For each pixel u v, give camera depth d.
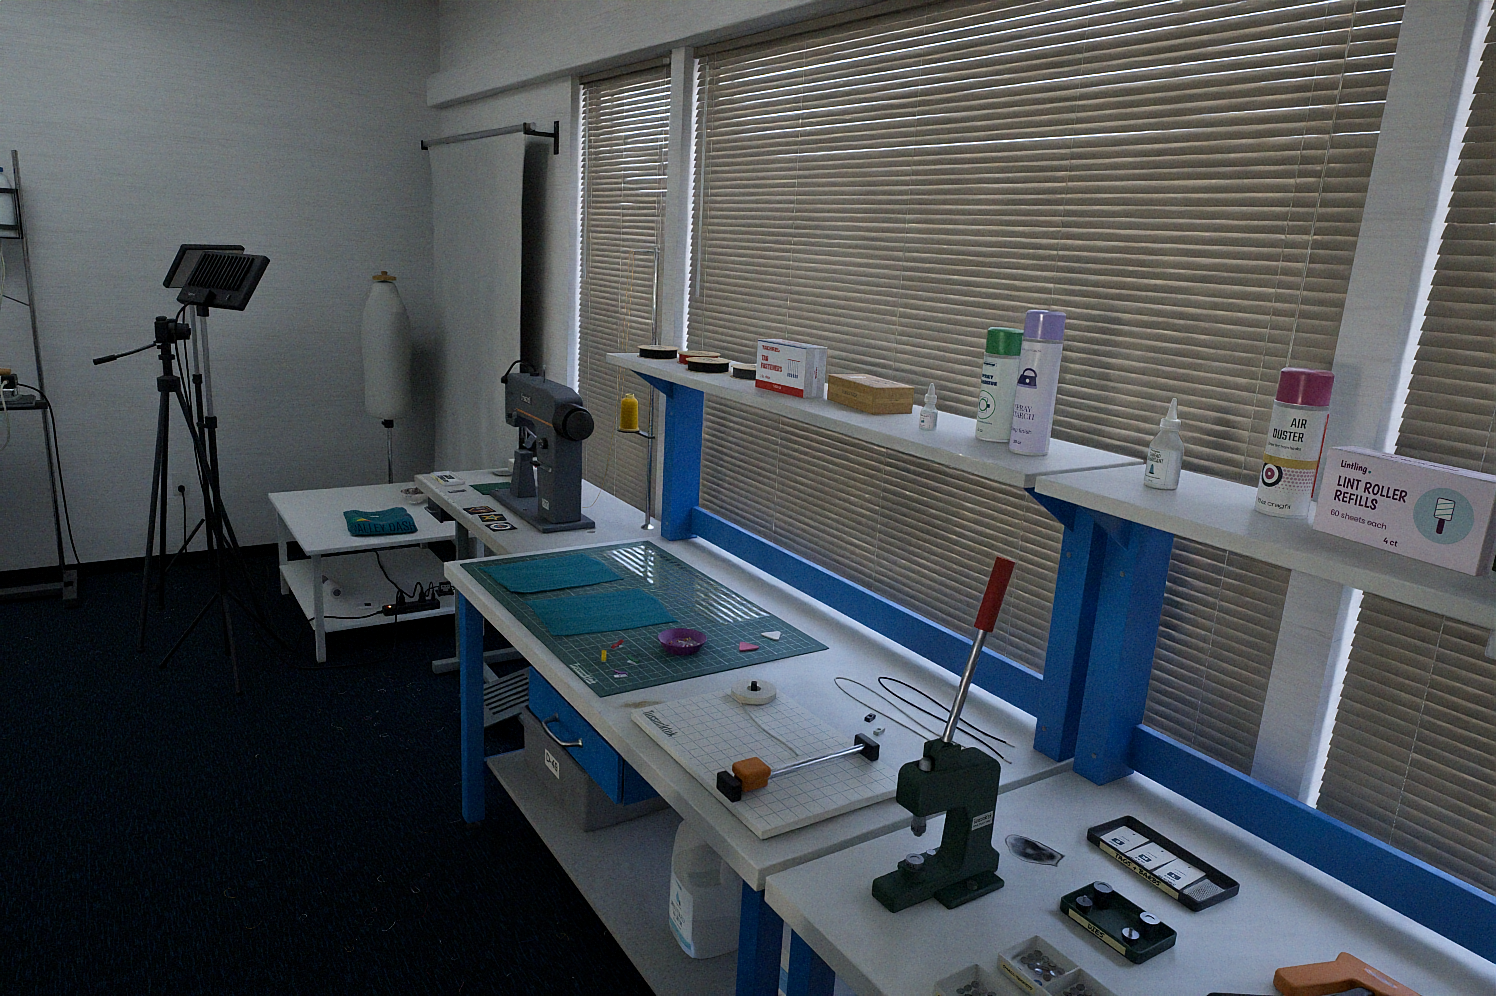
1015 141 2.018
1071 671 1.754
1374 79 1.451
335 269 4.846
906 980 1.241
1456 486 1.157
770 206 2.744
